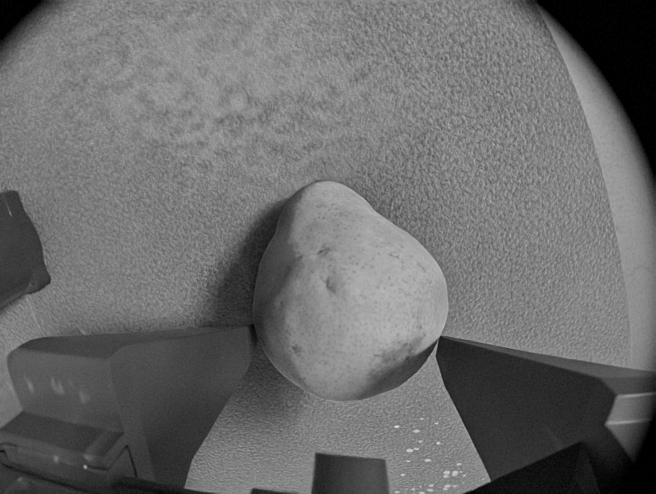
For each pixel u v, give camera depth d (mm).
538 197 147
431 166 146
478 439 93
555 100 129
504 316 173
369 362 101
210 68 135
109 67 135
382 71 131
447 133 139
